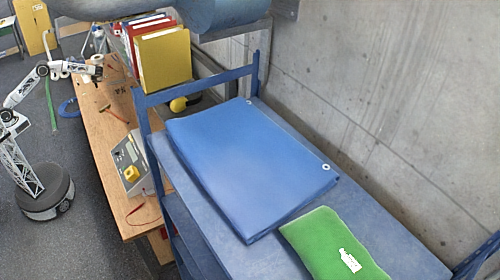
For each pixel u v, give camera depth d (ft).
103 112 8.069
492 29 1.261
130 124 7.626
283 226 2.226
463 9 1.399
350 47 2.389
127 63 6.081
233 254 2.175
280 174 2.678
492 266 1.482
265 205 2.402
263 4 2.483
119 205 5.601
